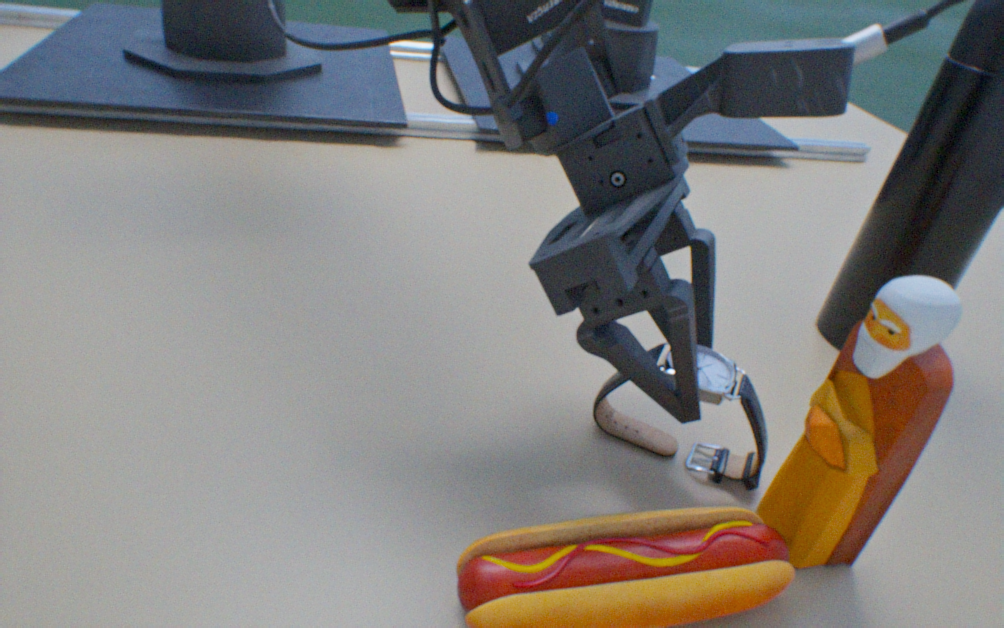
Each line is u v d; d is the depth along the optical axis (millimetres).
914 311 245
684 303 281
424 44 964
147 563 277
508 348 432
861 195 752
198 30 704
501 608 252
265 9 724
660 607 265
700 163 768
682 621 273
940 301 246
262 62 741
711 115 840
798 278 566
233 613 265
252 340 404
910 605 311
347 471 331
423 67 939
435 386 392
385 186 606
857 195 750
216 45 716
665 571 275
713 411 407
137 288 431
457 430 365
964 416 437
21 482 301
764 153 813
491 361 418
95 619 256
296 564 286
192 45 714
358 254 503
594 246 255
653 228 305
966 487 381
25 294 411
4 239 456
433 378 398
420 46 953
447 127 720
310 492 318
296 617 267
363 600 277
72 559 274
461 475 339
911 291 247
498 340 437
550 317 468
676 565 277
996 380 477
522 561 266
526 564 265
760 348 471
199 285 443
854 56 260
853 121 1010
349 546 297
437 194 607
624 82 828
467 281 492
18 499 294
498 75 294
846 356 290
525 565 265
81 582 267
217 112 633
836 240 641
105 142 602
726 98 266
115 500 300
